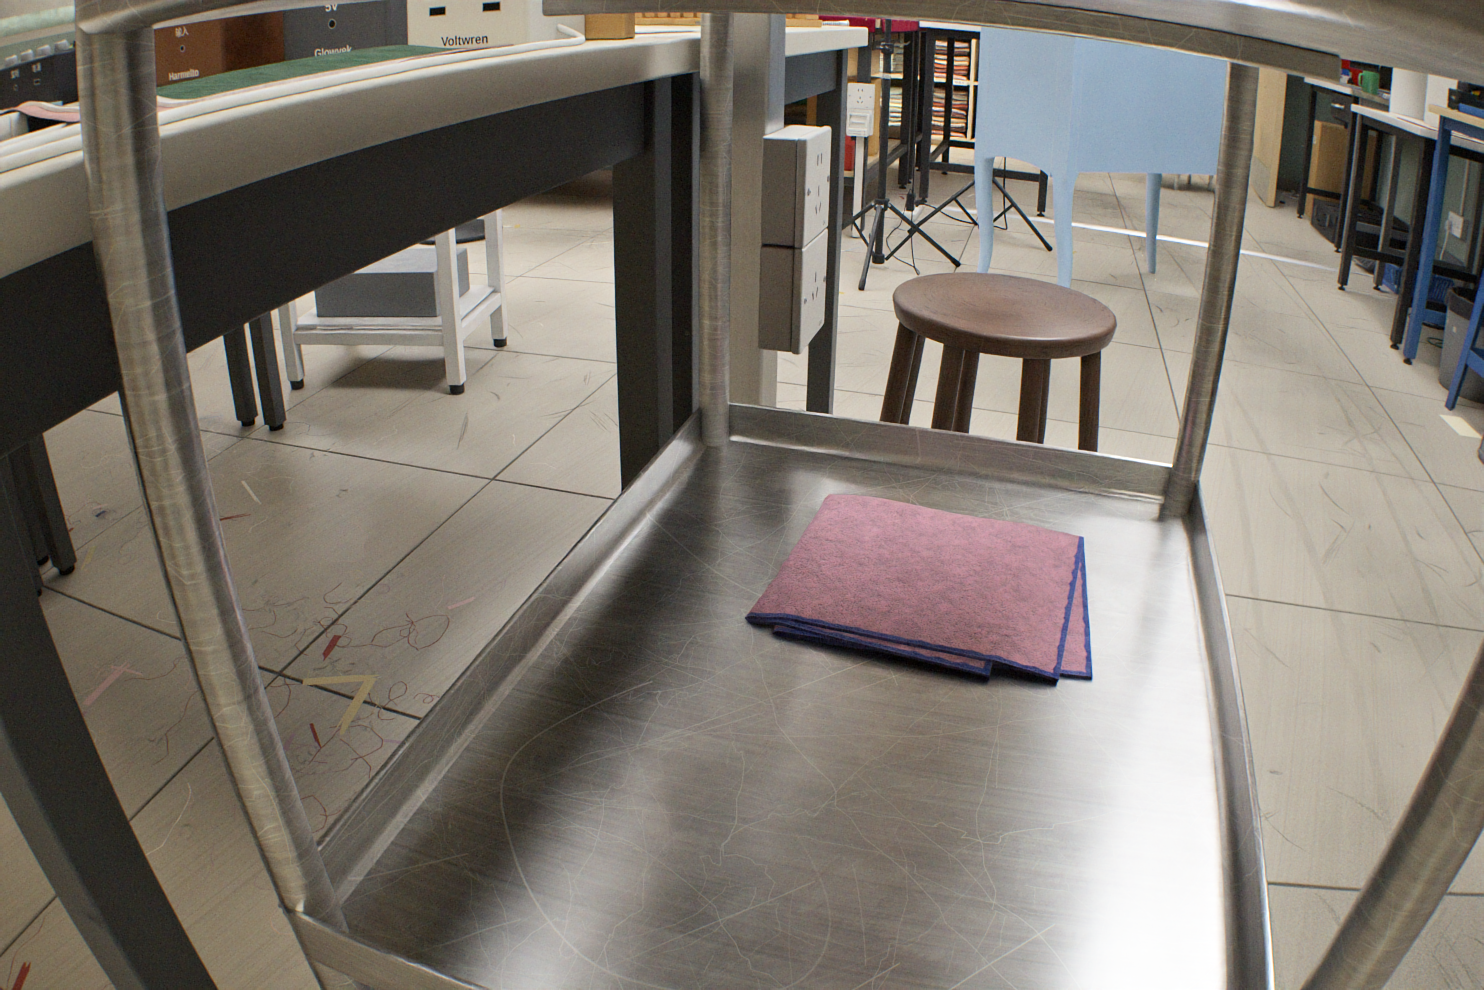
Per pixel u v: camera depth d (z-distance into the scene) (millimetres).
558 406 2046
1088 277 3082
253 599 1387
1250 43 332
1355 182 3051
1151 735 477
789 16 1183
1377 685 1214
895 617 561
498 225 2236
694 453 761
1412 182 3866
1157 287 3030
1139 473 705
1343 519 1655
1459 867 186
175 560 265
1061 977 347
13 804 289
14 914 800
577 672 525
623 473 877
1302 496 1737
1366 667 1253
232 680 287
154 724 1118
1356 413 2138
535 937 367
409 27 638
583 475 1769
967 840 419
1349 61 4455
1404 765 1061
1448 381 2325
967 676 525
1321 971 220
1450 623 1337
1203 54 341
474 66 453
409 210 475
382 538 1560
